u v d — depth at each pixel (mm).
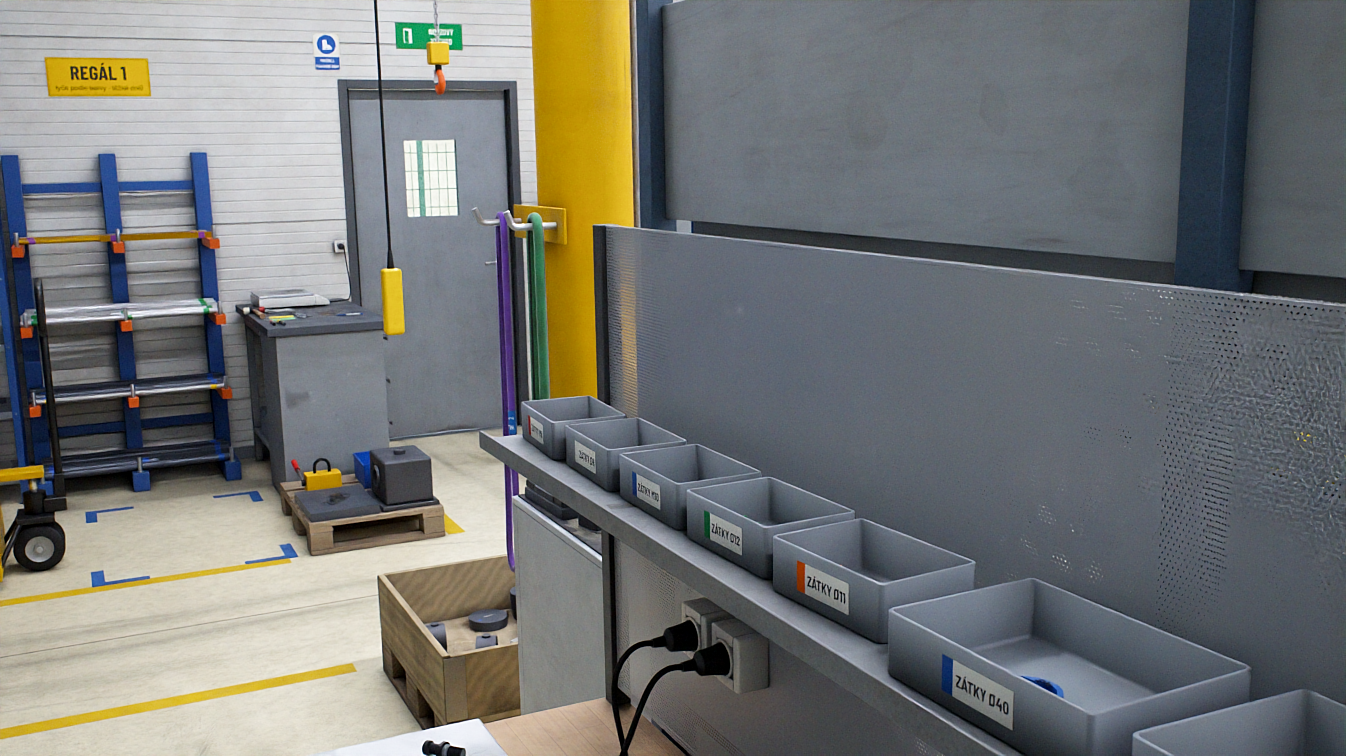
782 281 1362
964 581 1001
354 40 7196
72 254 6732
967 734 794
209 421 7100
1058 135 1082
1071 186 1074
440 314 7723
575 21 2823
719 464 1384
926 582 981
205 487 6645
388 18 7260
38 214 6632
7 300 6540
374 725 3818
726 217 1634
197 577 5208
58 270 6714
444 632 3913
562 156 2885
